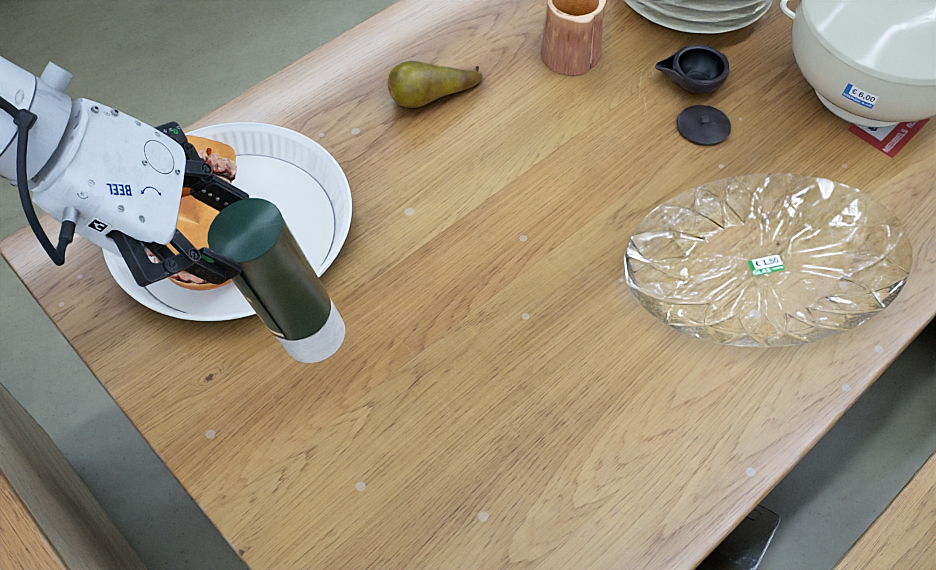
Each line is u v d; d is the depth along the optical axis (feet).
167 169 2.416
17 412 4.787
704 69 4.227
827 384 3.400
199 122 4.107
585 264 3.690
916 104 3.703
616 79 4.230
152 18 8.134
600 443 3.285
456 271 3.676
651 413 3.345
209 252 2.460
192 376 3.435
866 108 3.780
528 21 4.439
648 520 3.133
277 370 3.447
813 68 3.840
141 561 5.250
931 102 3.703
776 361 3.453
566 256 3.711
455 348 3.493
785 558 5.553
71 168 2.178
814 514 5.697
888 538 4.346
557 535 3.109
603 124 4.084
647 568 3.046
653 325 3.540
